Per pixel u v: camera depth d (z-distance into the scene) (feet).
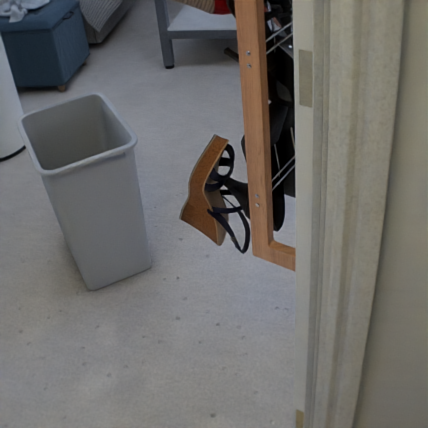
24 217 7.264
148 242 6.679
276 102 2.836
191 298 5.940
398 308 2.464
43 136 6.162
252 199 3.123
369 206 2.077
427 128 1.901
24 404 5.062
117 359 5.403
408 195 2.086
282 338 5.426
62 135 6.260
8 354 5.539
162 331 5.630
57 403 5.052
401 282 2.364
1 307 6.056
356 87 1.810
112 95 9.664
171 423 4.811
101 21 10.936
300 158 2.577
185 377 5.179
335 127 1.933
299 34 2.213
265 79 2.670
